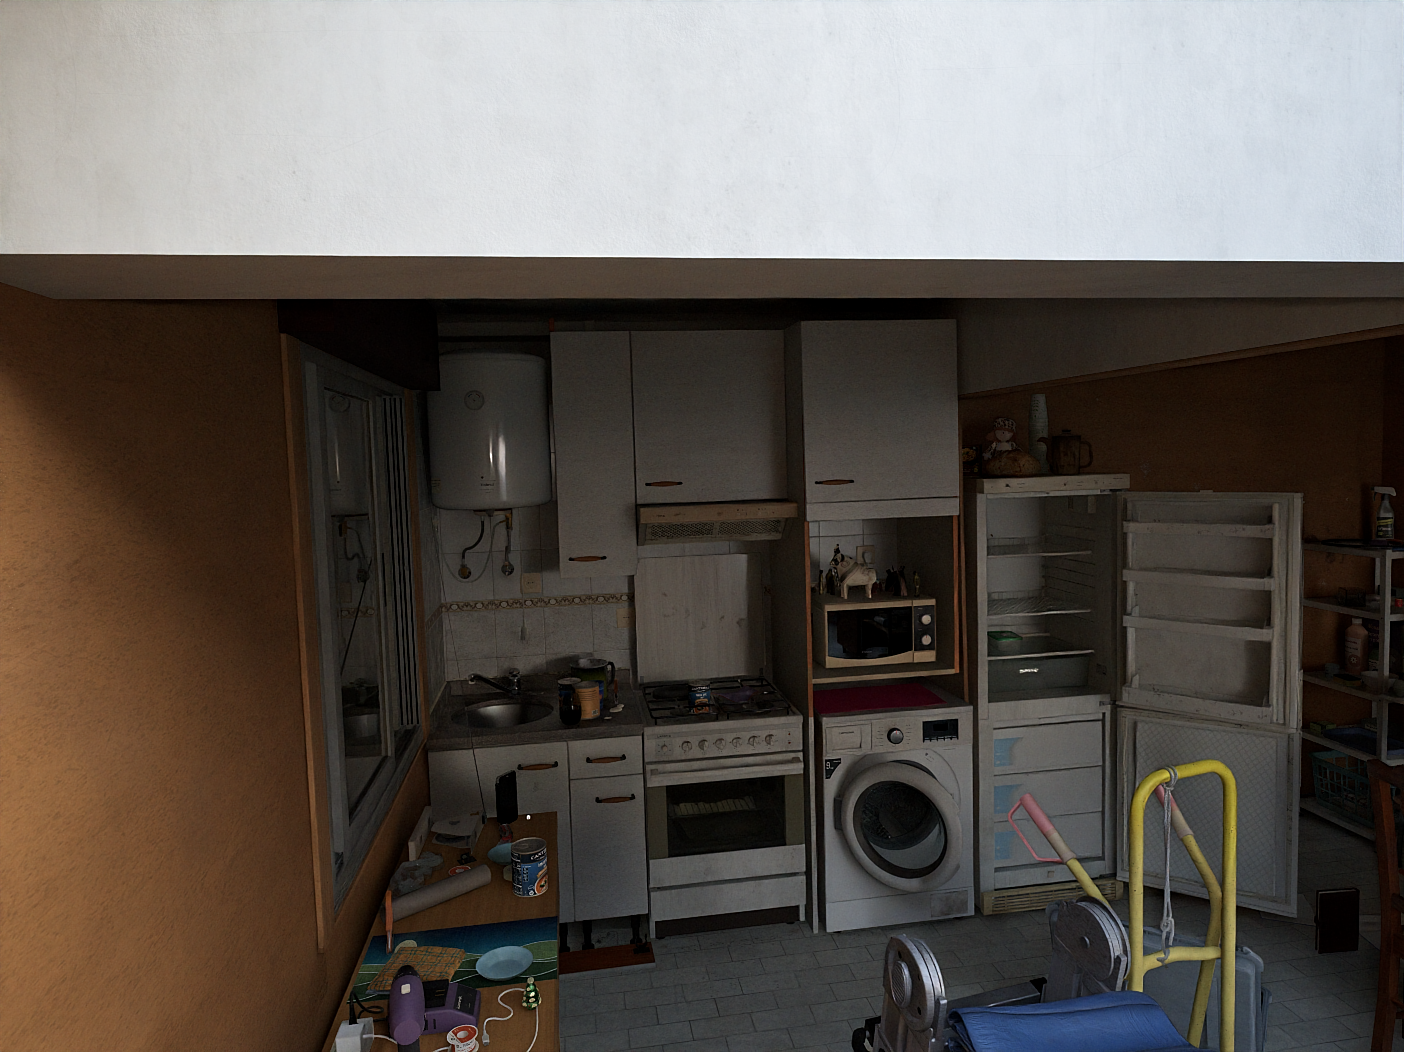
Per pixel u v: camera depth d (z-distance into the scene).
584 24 0.786
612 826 3.236
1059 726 3.487
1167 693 3.225
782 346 3.456
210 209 0.747
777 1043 2.765
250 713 1.431
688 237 0.812
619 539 3.403
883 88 0.833
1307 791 4.378
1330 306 1.730
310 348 1.851
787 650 3.612
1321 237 0.916
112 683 1.004
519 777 3.170
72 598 0.930
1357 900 3.155
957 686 3.514
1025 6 0.850
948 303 3.411
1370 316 1.646
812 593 3.680
